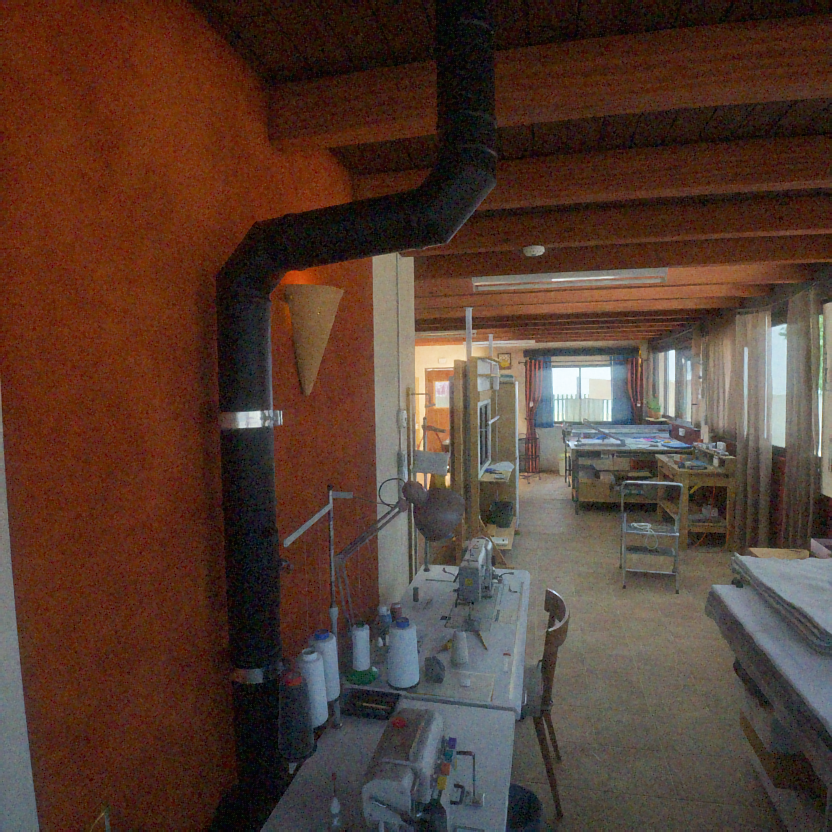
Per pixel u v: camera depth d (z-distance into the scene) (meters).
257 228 1.143
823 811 1.762
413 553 3.154
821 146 1.817
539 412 10.122
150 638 1.049
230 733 1.315
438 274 3.603
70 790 0.847
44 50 0.807
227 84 1.313
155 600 1.066
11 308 0.768
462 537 4.851
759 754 2.043
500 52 1.362
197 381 1.209
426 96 1.412
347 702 1.601
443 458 2.656
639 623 3.753
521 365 10.313
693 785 2.189
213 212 1.266
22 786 0.733
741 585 2.114
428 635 2.041
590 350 9.822
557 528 6.275
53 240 0.837
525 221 2.759
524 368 10.303
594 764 2.349
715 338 5.865
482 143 1.028
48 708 0.816
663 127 1.798
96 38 0.908
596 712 2.737
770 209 2.493
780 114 1.687
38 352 0.813
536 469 10.098
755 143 1.866
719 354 5.704
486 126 1.036
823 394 3.542
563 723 2.655
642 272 3.325
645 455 6.692
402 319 3.006
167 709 1.091
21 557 0.781
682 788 2.176
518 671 1.770
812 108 1.640
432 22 1.255
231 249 1.343
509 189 2.073
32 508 0.801
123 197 0.984
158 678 1.068
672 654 3.302
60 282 0.852
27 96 0.782
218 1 1.160
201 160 1.217
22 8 0.765
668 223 2.602
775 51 1.216
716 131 1.820
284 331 1.625
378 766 1.044
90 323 0.913
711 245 3.211
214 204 1.269
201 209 1.220
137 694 1.009
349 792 1.236
